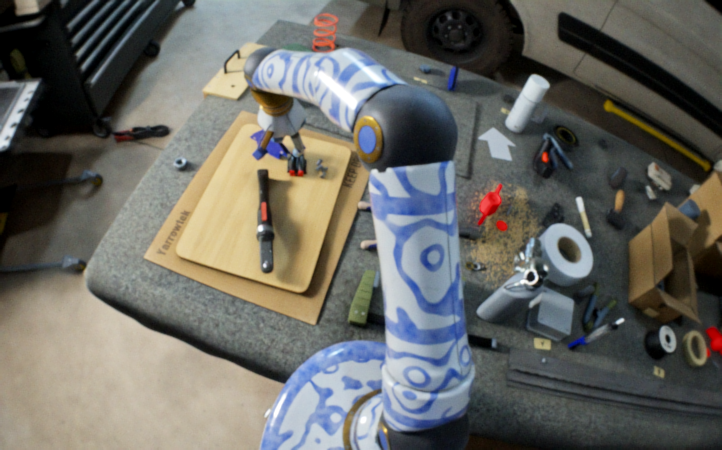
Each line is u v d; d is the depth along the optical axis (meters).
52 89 1.483
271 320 0.741
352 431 0.530
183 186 0.871
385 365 0.404
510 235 0.949
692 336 0.845
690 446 0.693
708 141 2.109
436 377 0.349
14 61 1.238
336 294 0.793
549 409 0.717
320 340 0.736
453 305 0.350
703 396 0.764
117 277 0.722
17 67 1.269
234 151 0.930
